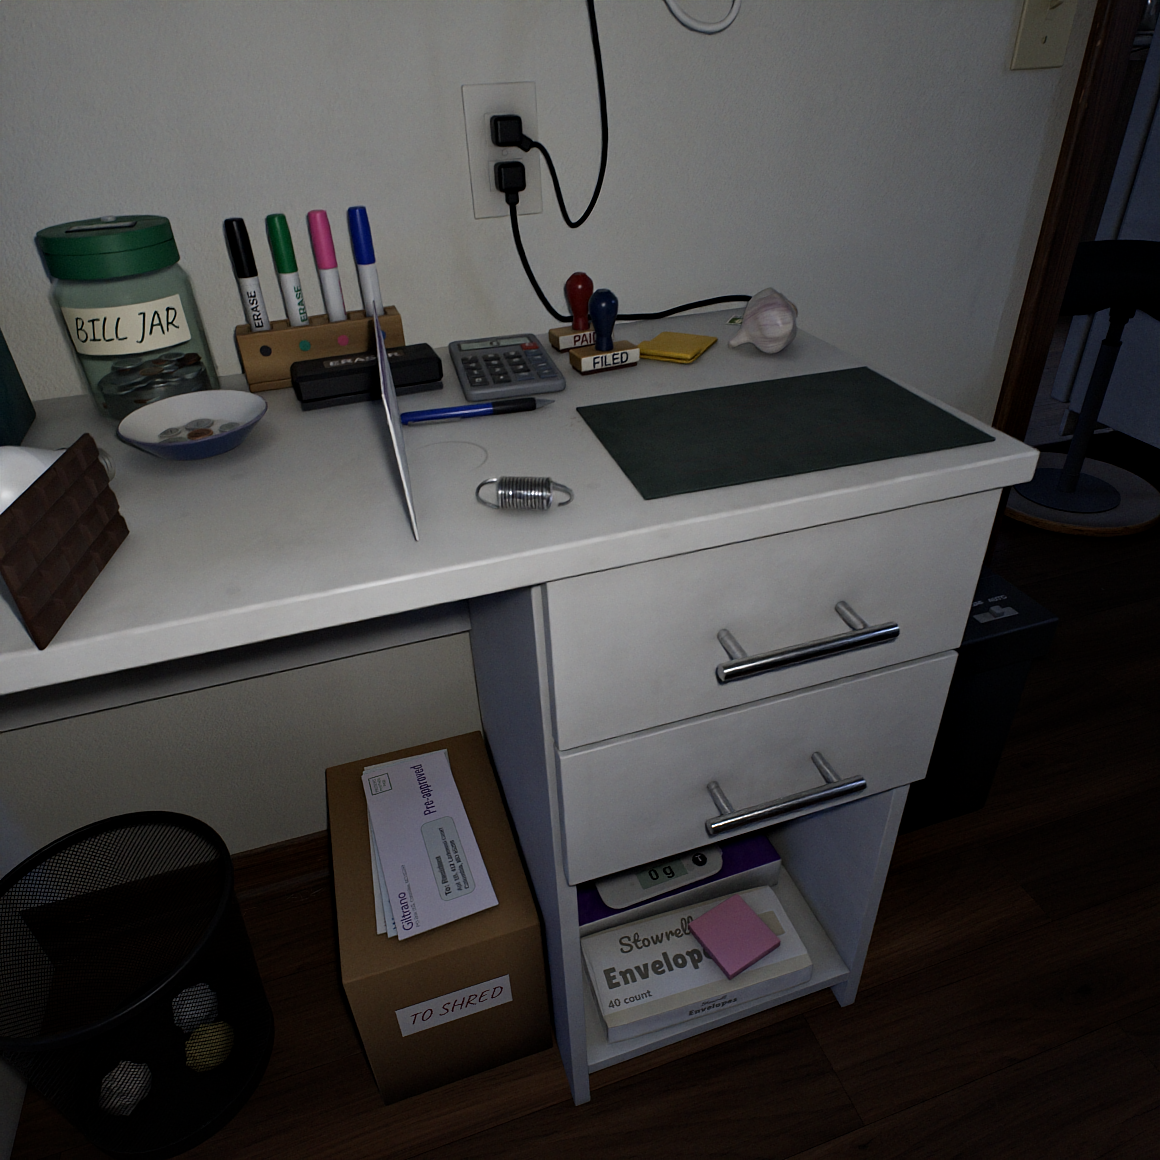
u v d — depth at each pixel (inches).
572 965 30.48
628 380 28.72
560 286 34.16
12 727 33.77
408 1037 34.30
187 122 27.46
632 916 38.87
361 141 29.29
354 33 27.63
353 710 41.94
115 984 41.74
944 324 41.14
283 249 27.48
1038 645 41.83
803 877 40.58
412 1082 36.11
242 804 42.80
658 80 31.31
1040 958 41.08
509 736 32.36
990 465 22.42
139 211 28.30
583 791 24.55
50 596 17.01
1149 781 50.36
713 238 35.15
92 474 18.99
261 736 40.99
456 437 25.06
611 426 25.08
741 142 33.46
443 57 28.77
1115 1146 34.09
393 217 30.87
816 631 24.15
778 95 32.97
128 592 18.38
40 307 28.83
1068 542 73.90
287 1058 38.34
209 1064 37.04
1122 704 56.13
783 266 36.82
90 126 26.72
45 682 17.12
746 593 22.50
